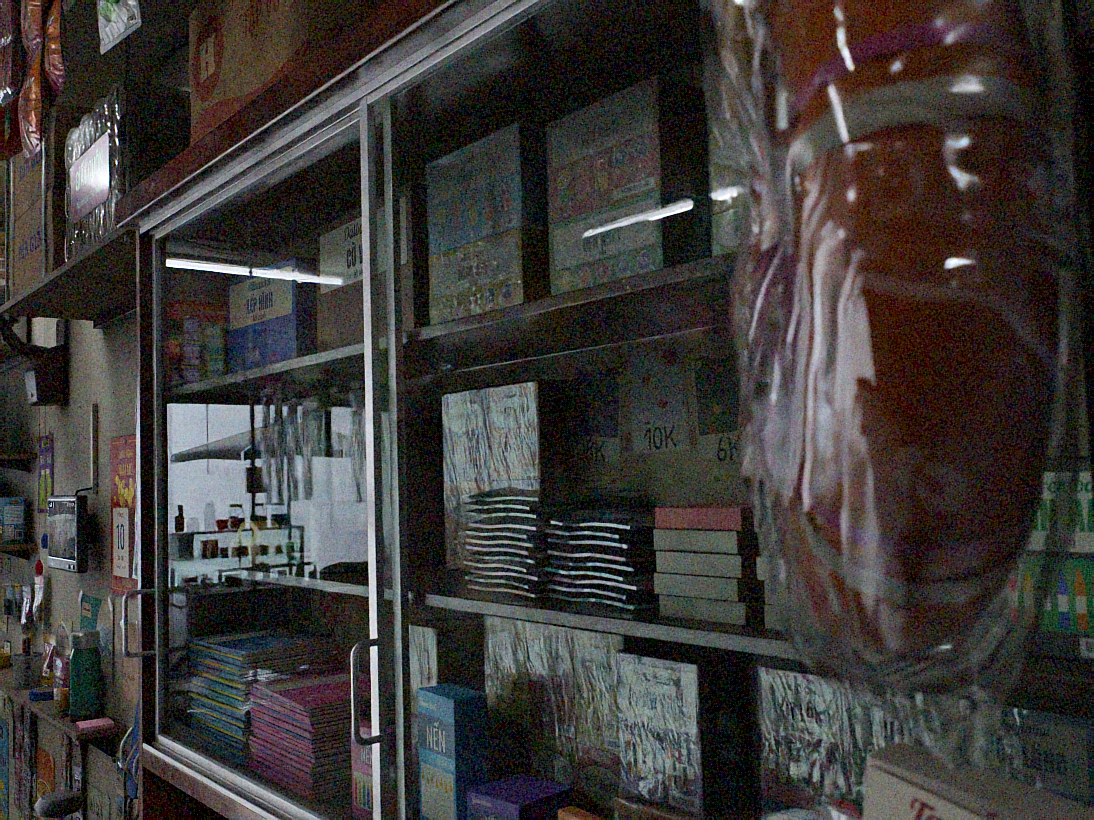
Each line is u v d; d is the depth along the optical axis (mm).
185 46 2253
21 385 3414
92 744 2536
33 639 3234
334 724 1343
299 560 1417
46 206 2259
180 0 2054
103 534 2671
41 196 2311
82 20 2128
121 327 2579
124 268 2078
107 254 1949
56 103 2581
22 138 1496
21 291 2432
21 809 3291
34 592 3233
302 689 1433
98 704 2559
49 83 1465
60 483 3011
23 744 3304
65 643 2931
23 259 2411
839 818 425
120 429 2573
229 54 1428
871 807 373
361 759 1245
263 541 1494
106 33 1152
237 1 1412
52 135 2248
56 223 2228
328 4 1272
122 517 2485
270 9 1330
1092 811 360
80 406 2858
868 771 403
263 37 1344
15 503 3212
